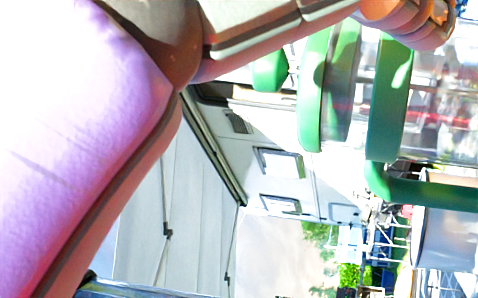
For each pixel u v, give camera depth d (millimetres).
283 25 52
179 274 4309
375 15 69
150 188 3700
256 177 6298
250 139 5224
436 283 4953
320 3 57
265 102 4665
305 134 274
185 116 4713
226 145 5453
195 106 4624
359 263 10811
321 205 7051
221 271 5945
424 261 416
